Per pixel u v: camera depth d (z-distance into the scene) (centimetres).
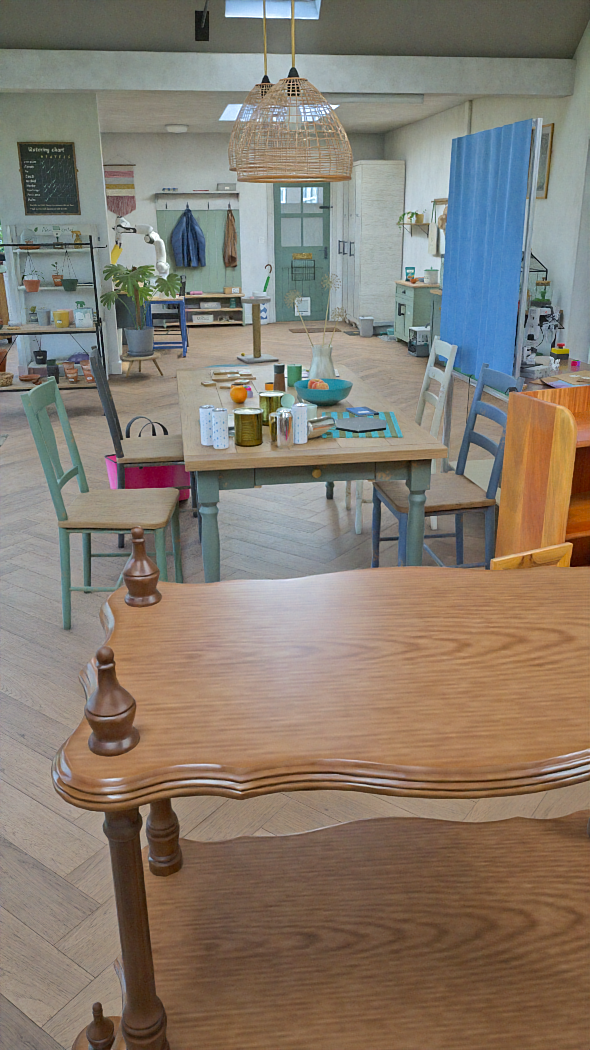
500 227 344.5
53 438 311.5
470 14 595.4
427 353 926.5
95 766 53.6
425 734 56.5
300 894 84.4
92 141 765.8
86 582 346.2
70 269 802.7
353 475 285.3
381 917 81.6
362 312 1141.3
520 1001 72.7
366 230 1102.8
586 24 613.0
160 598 76.8
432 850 90.1
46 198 776.2
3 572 369.8
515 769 53.4
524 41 620.0
